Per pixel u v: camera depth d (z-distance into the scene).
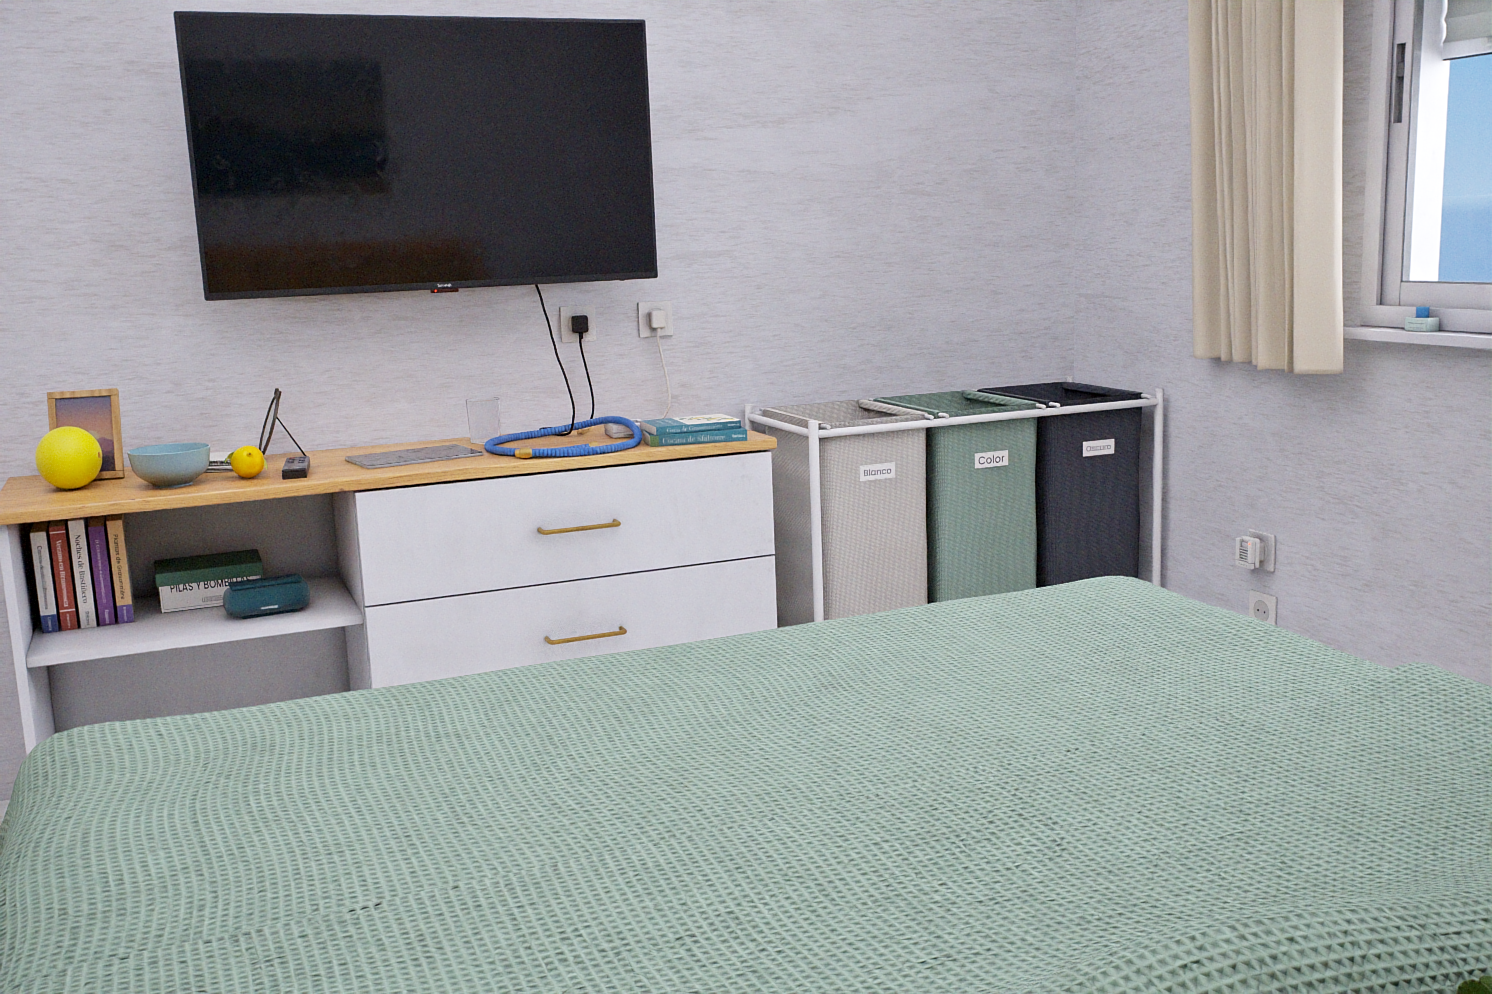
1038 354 3.870
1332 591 3.123
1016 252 3.796
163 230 3.030
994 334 3.810
